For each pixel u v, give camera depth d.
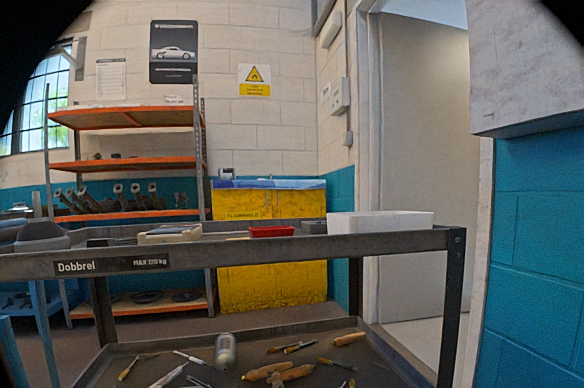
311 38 2.575
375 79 1.794
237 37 2.408
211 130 2.490
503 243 0.865
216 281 2.711
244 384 0.655
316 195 2.354
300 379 0.673
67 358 1.558
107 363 0.724
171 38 2.264
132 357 0.761
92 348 1.701
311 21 2.482
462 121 1.936
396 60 1.760
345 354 0.781
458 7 1.917
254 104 2.548
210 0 2.288
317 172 2.800
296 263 2.402
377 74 1.792
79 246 0.607
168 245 0.364
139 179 2.396
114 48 2.153
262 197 2.243
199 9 2.279
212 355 0.784
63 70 2.087
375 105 1.822
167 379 0.632
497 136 0.791
